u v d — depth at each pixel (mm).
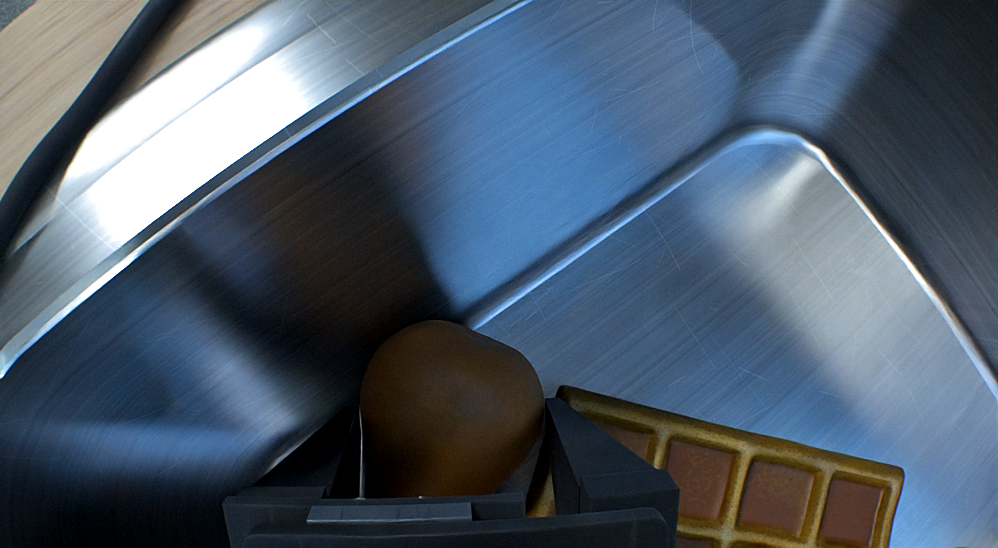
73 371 149
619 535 156
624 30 188
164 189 136
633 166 282
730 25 226
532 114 196
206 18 152
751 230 315
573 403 276
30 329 129
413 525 157
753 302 305
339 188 167
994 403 287
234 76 144
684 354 299
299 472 201
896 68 253
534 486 273
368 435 245
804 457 267
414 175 184
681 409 292
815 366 296
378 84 145
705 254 312
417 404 230
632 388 295
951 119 241
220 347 190
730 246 313
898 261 309
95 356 151
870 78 269
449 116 171
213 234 148
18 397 137
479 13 148
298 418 275
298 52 145
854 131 299
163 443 207
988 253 259
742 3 217
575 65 188
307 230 172
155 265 142
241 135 139
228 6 153
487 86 171
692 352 299
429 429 229
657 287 308
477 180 209
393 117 157
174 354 176
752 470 273
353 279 210
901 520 274
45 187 136
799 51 272
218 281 164
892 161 287
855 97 284
